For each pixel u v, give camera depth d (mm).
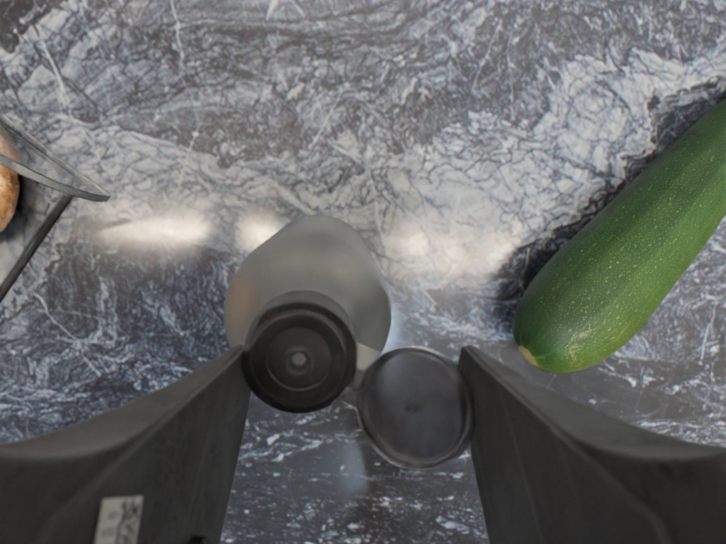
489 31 266
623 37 269
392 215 277
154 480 81
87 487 62
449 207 278
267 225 275
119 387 284
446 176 275
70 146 265
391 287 282
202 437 104
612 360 294
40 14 255
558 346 238
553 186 278
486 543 307
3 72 258
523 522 96
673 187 243
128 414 86
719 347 296
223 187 271
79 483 61
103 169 267
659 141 277
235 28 260
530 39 267
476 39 266
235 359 127
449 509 302
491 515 117
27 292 274
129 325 279
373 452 295
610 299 233
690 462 51
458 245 281
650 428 301
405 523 302
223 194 271
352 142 271
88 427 80
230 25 260
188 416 95
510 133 273
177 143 267
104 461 67
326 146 270
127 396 284
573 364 242
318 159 271
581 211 281
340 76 266
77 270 274
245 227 274
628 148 277
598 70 271
